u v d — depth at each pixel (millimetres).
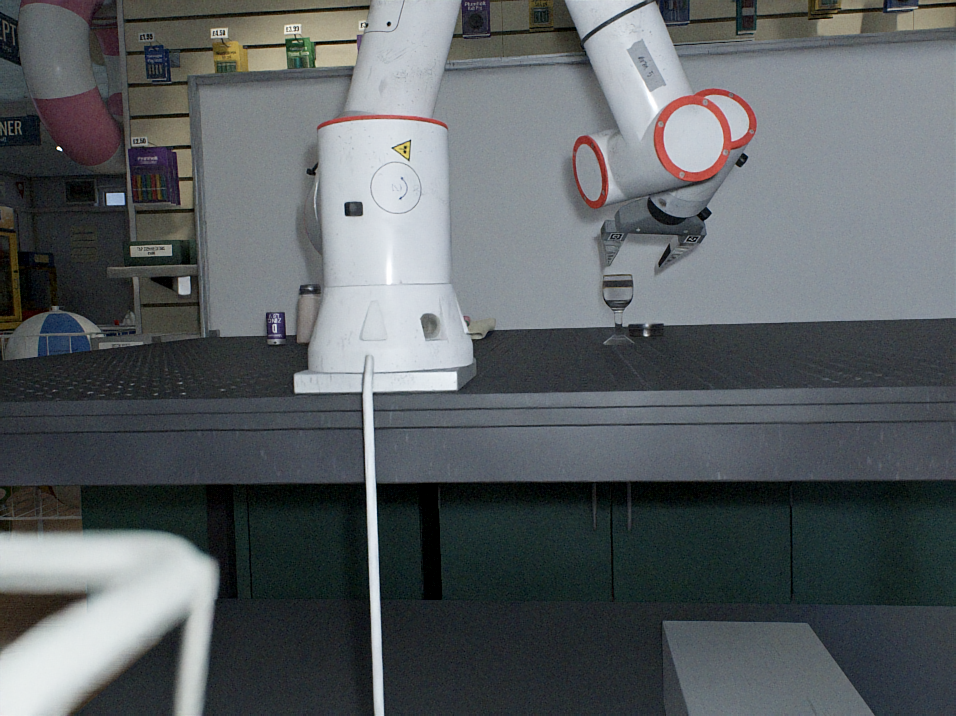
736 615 1839
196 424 712
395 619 1871
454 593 2128
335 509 2286
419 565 2275
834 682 1206
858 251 1889
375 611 661
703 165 799
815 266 1901
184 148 2739
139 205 2652
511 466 697
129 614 91
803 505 2037
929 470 662
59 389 827
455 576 2125
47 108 2536
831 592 2045
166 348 1566
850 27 2523
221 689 1560
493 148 1959
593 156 902
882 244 1883
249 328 2049
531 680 1556
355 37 2654
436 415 690
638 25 781
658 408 671
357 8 2661
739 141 910
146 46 2570
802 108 1881
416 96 866
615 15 778
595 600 2097
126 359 1271
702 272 1927
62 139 2608
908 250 1878
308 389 713
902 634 1719
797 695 1170
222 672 1632
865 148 1873
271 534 2306
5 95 5618
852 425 666
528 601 1956
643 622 1813
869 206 1880
